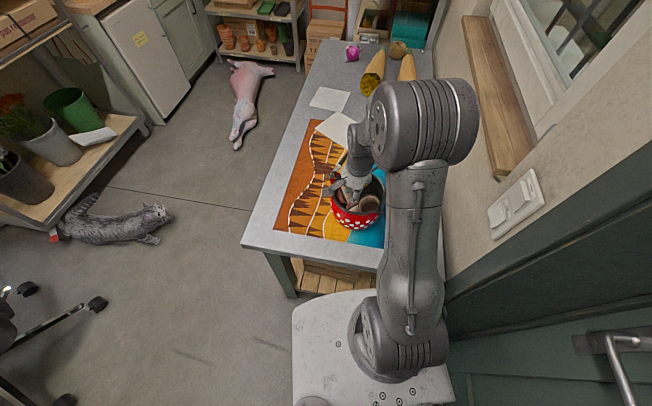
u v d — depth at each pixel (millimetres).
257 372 1308
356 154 475
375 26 1744
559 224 376
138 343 1371
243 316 1450
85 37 1578
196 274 1575
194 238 1705
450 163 256
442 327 339
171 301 1488
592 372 553
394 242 292
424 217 266
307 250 773
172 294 1509
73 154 1769
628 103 319
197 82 2653
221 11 2414
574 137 392
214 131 2262
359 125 437
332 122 1083
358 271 1176
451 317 853
